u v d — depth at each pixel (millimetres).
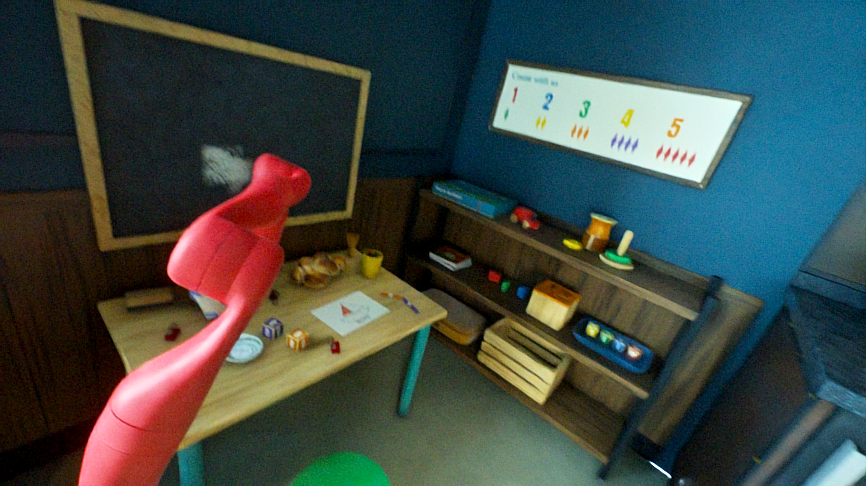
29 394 951
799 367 814
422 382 1655
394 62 1369
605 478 1360
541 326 1454
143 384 402
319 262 1255
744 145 1156
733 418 1055
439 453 1347
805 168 1078
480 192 1673
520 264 1749
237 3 932
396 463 1276
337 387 1524
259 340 918
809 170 1074
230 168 1078
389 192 1643
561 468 1402
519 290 1639
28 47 712
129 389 402
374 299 1244
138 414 394
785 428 725
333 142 1304
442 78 1593
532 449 1452
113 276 980
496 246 1819
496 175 1751
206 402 756
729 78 1151
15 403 936
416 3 1331
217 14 911
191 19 877
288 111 1135
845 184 1033
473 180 1841
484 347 1662
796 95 1064
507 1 1566
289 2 1020
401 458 1297
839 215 1047
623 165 1373
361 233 1620
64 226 862
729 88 1155
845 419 637
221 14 917
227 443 1212
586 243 1411
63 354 970
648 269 1349
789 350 934
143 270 1028
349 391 1519
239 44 954
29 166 780
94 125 813
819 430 668
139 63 832
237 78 992
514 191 1704
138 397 397
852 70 988
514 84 1602
